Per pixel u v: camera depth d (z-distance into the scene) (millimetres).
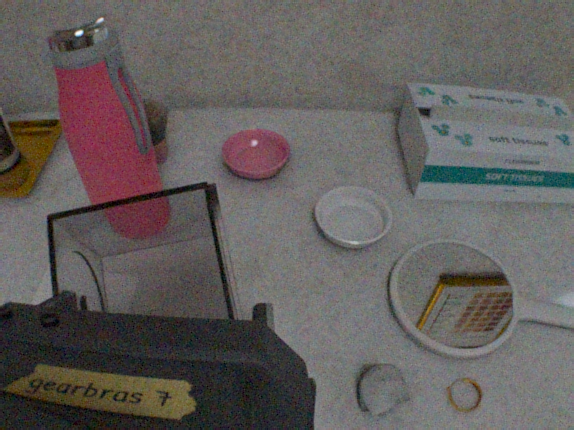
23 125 546
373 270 413
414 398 329
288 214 459
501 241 437
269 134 518
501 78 550
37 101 588
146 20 505
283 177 495
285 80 569
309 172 501
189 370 111
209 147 528
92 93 309
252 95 587
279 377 119
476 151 425
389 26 508
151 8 494
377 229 440
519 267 414
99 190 370
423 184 460
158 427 85
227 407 96
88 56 289
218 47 535
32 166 501
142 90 580
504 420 310
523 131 451
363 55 539
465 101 484
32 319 125
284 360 128
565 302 384
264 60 548
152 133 468
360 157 520
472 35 508
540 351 350
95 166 349
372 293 396
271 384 119
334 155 521
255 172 471
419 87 500
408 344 361
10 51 524
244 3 492
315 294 395
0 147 473
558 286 397
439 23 500
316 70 557
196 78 568
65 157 516
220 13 501
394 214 461
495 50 521
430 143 430
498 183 456
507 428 305
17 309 131
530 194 467
